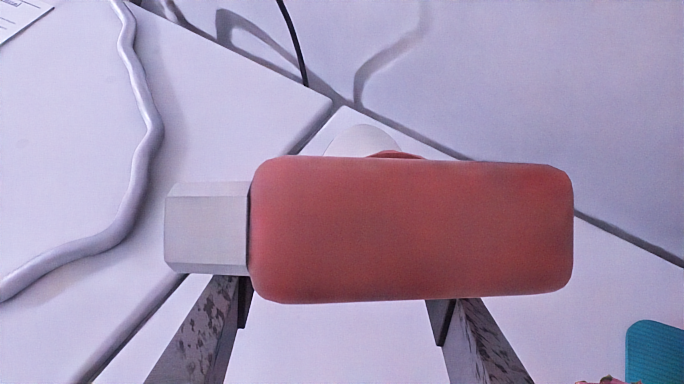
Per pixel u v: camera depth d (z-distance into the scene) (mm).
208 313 101
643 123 483
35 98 525
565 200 90
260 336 383
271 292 77
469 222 84
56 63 558
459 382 110
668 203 533
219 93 536
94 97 528
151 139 475
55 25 597
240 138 500
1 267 411
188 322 98
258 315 392
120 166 475
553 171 91
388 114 690
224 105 526
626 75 458
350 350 378
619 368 375
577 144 545
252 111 522
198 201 79
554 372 372
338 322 391
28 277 393
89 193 456
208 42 586
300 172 77
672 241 567
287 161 79
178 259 79
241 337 382
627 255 432
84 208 447
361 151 176
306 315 393
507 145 605
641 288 414
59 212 444
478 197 84
